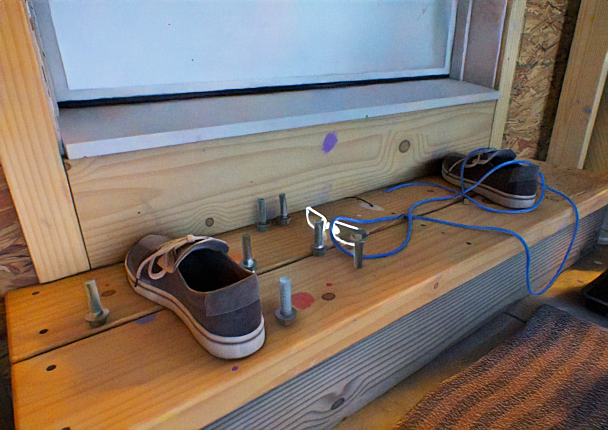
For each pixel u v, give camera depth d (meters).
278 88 0.763
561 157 1.160
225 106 0.645
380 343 0.521
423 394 0.566
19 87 0.426
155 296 0.456
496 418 0.521
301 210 0.723
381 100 0.774
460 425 0.512
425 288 0.504
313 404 0.475
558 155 1.165
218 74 0.681
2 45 0.408
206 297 0.354
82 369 0.368
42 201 0.471
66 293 0.483
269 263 0.546
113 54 0.581
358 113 0.712
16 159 0.444
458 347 0.654
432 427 0.506
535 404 0.540
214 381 0.353
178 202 0.573
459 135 0.932
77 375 0.361
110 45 0.575
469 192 0.803
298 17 0.737
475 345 0.658
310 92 0.776
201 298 0.358
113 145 0.491
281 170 0.663
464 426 0.511
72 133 0.491
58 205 0.482
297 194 0.698
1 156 0.435
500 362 0.607
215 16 0.649
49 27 0.529
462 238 0.611
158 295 0.451
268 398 0.424
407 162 0.850
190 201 0.584
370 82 0.896
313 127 0.675
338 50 0.813
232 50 0.683
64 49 0.545
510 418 0.521
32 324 0.429
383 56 0.889
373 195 0.792
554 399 0.548
